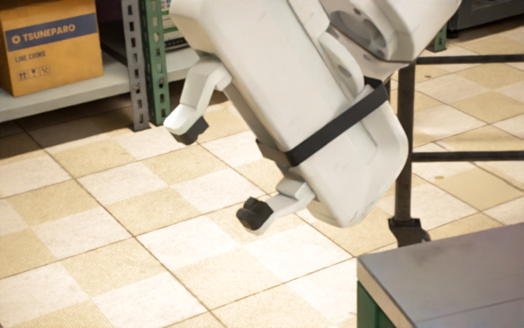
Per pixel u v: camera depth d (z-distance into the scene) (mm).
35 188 2154
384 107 649
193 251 1895
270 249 1892
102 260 1878
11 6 2218
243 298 1747
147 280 1810
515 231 627
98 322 1699
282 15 599
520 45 2853
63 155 2298
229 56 579
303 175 639
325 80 631
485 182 2109
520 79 2622
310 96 623
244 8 578
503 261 596
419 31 634
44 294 1782
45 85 2308
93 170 2223
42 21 2252
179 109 593
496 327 538
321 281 1787
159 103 2409
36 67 2281
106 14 2764
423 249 611
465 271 588
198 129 587
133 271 1839
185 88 595
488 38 2917
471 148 2260
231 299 1745
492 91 2556
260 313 1704
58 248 1923
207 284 1791
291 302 1731
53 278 1828
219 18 568
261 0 584
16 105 2233
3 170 2238
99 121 2468
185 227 1978
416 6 626
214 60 590
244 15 579
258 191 2106
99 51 2357
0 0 2260
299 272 1816
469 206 2018
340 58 617
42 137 2392
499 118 2403
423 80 2642
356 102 647
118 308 1733
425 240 1809
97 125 2446
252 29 584
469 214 1989
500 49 2831
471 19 2857
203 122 588
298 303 1727
